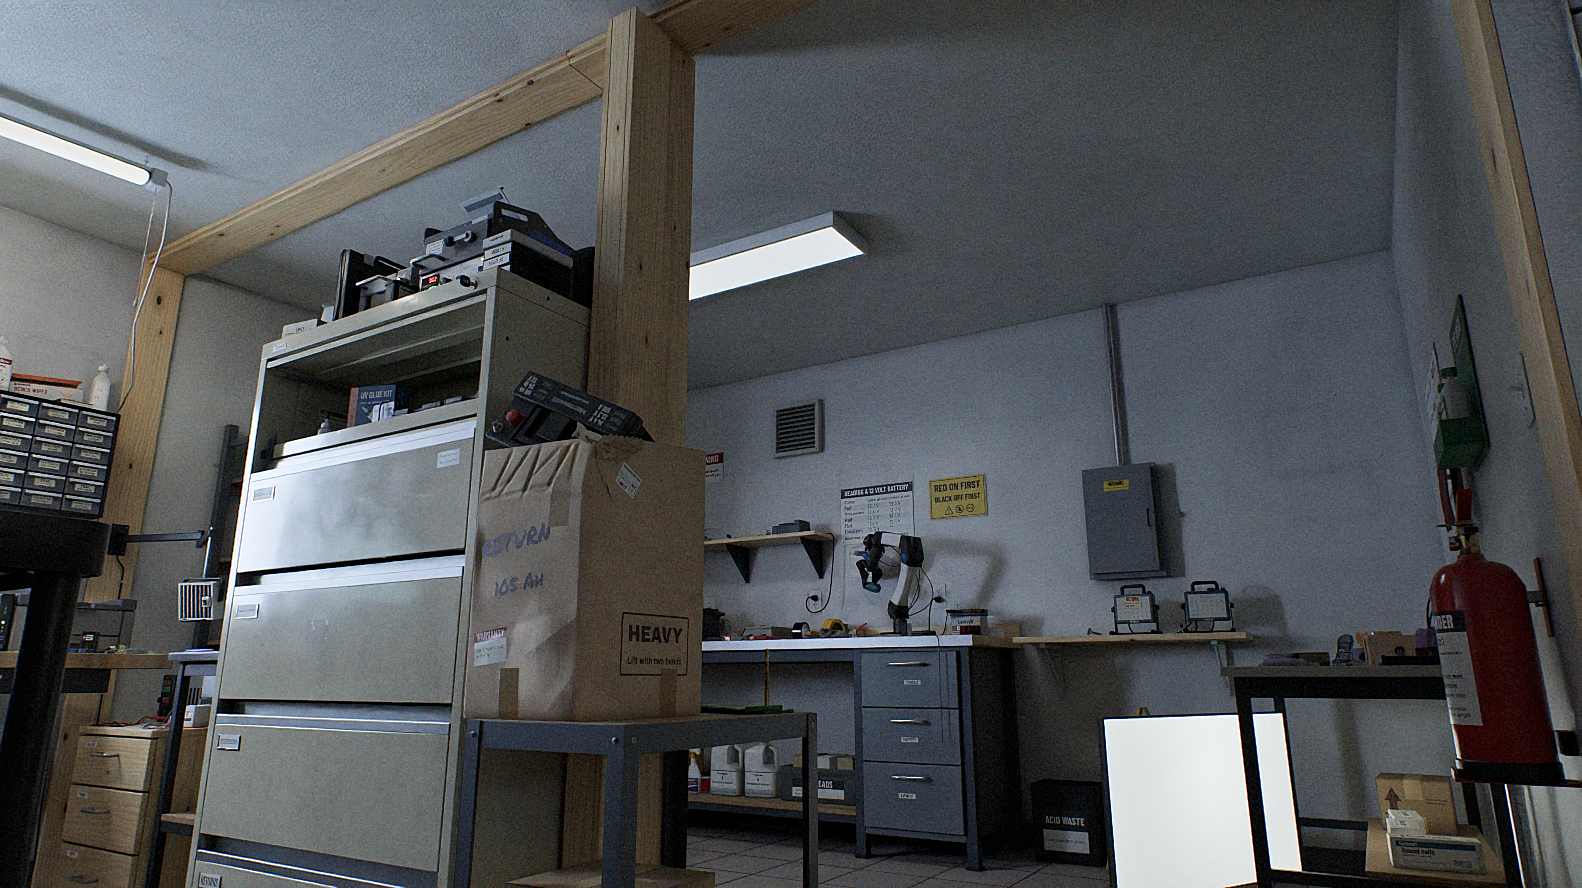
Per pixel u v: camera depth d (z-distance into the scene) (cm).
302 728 202.4
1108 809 272.2
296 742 202.5
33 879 323.3
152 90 274.6
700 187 329.3
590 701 154.0
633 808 143.0
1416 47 221.5
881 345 486.2
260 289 415.5
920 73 267.2
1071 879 341.2
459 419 203.6
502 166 315.6
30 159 311.2
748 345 486.1
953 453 462.0
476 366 260.0
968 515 450.6
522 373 201.2
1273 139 300.1
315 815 193.8
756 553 513.1
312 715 207.0
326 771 194.9
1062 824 372.7
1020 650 424.1
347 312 241.9
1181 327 415.2
